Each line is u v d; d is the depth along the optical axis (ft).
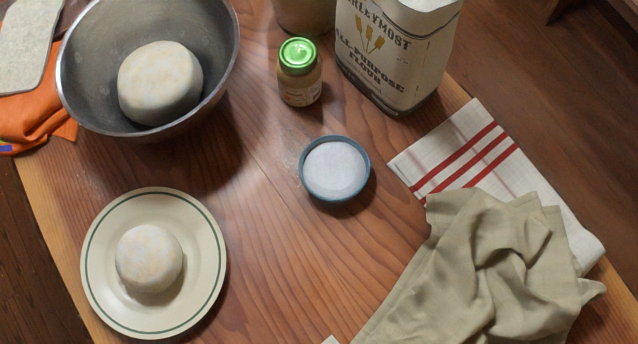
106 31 2.482
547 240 2.282
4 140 2.437
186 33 2.610
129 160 2.476
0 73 2.550
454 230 2.225
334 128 2.536
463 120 2.484
